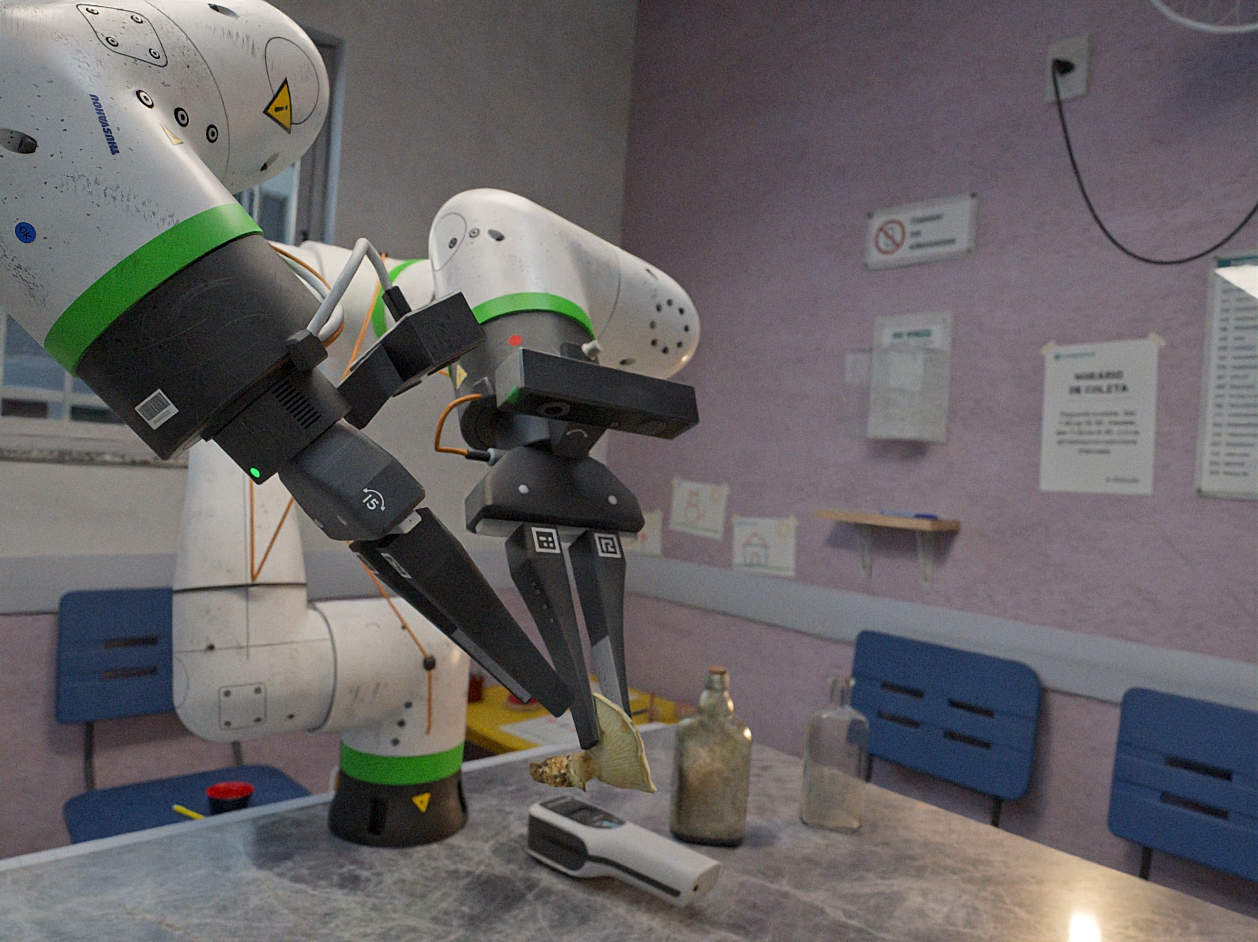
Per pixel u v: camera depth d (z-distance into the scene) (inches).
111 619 71.54
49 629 71.16
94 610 70.75
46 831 71.68
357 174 86.83
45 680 71.15
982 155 74.71
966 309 75.24
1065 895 35.41
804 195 88.92
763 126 93.44
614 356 26.55
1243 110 60.28
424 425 93.37
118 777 75.17
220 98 15.84
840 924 32.00
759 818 41.48
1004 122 73.35
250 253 14.43
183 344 13.53
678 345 27.46
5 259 12.94
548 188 102.58
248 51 16.65
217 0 16.72
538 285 22.22
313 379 15.45
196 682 31.39
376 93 87.68
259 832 36.21
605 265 25.26
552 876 34.25
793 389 88.90
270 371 14.26
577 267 24.32
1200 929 33.16
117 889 30.78
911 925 32.24
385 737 35.93
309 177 86.88
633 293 25.94
